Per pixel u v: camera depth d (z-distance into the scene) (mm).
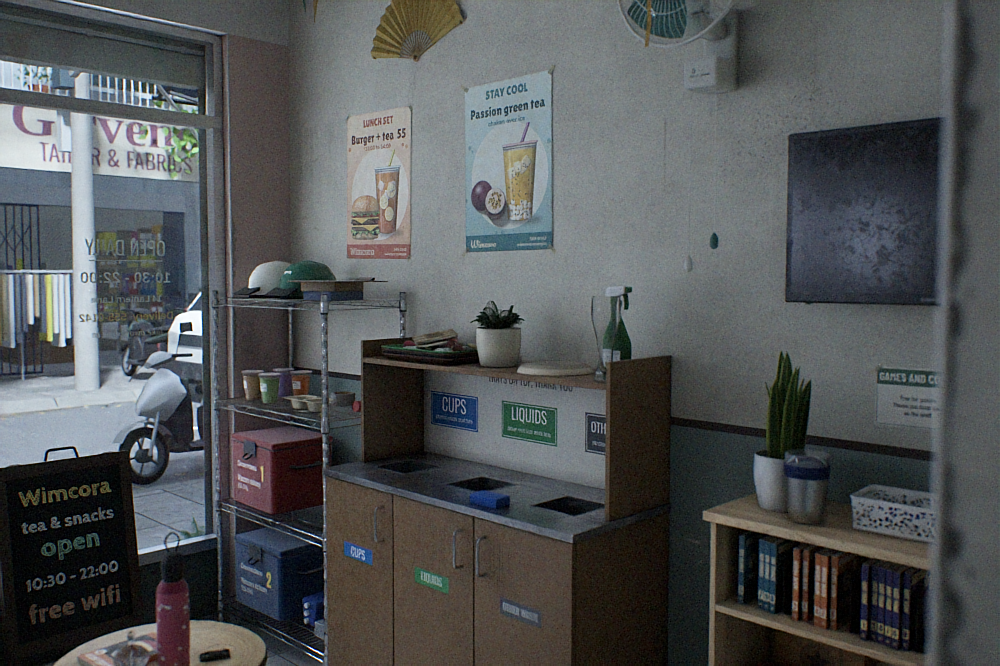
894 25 2181
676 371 2660
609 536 2482
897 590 1971
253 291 3700
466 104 3241
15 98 3292
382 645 2970
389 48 3524
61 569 3401
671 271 2659
